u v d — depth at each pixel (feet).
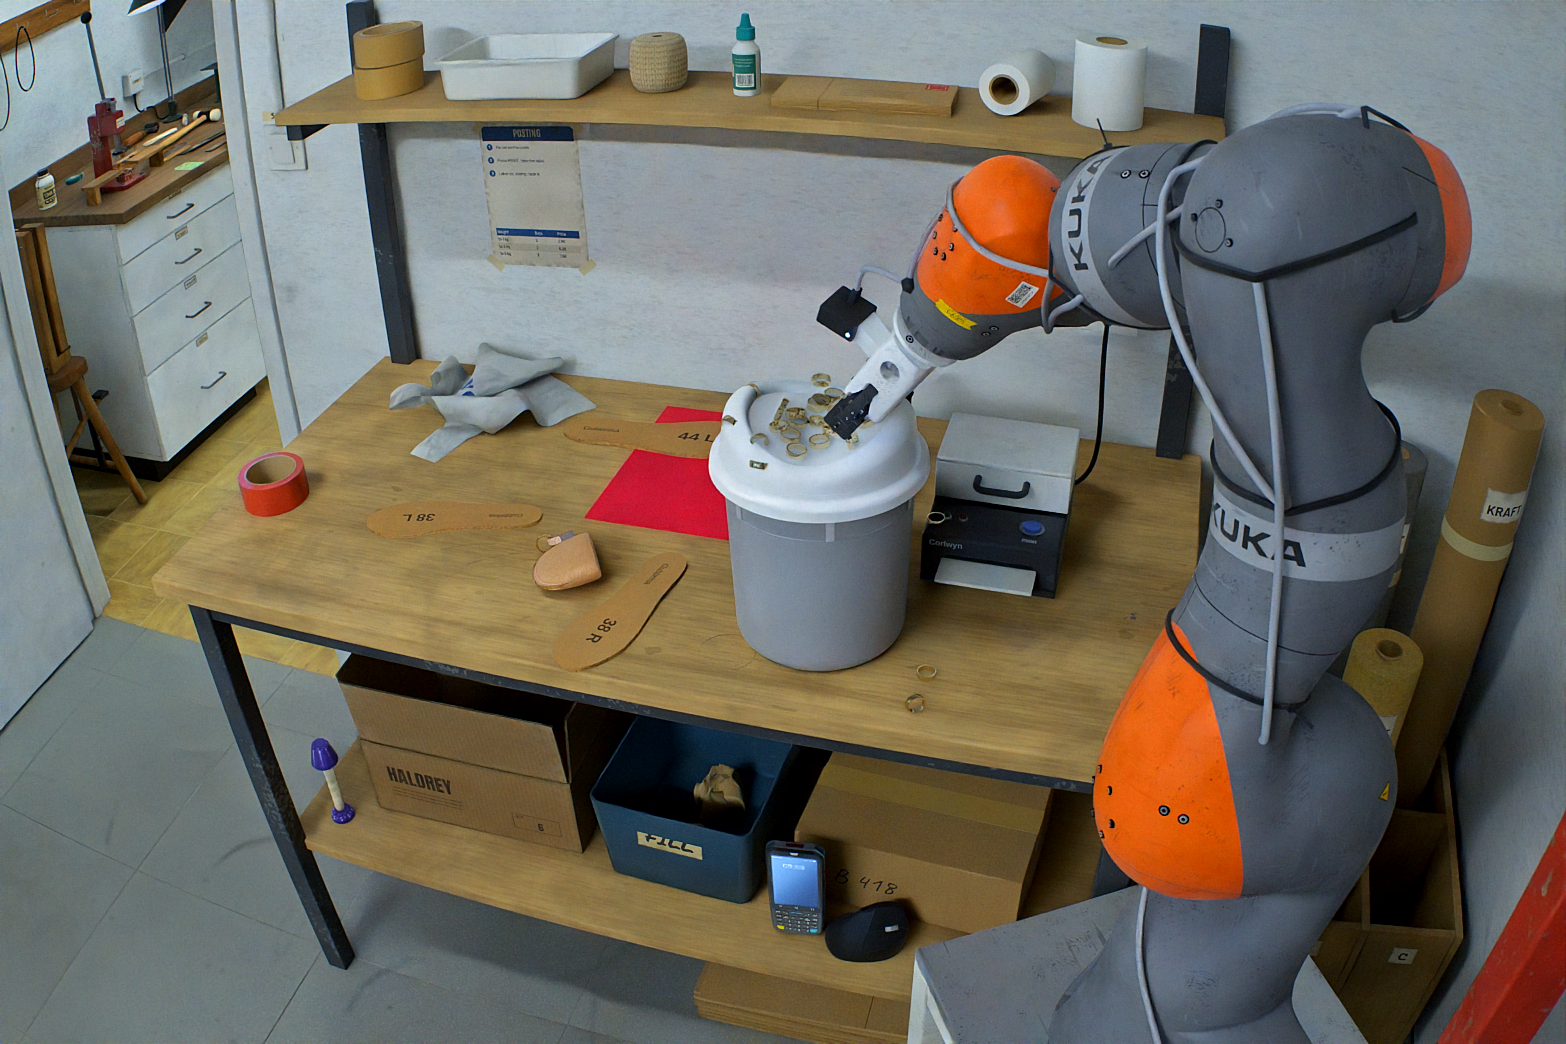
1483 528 5.230
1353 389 2.374
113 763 8.333
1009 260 3.194
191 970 6.863
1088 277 2.965
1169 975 3.198
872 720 4.621
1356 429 2.405
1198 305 2.402
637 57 5.213
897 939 5.877
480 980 7.003
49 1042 6.186
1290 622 2.598
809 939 6.024
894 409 4.495
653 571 5.347
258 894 7.436
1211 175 2.305
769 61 5.677
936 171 5.769
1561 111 4.670
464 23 5.924
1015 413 6.343
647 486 5.896
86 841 7.664
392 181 6.537
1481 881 5.453
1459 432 5.696
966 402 6.384
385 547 5.534
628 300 6.575
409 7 5.938
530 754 6.102
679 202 6.195
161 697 8.967
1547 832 4.665
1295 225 2.187
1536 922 1.462
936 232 3.602
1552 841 1.479
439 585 5.302
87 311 10.620
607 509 5.743
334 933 6.837
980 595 5.220
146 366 10.821
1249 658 2.657
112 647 9.449
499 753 6.166
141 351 10.710
